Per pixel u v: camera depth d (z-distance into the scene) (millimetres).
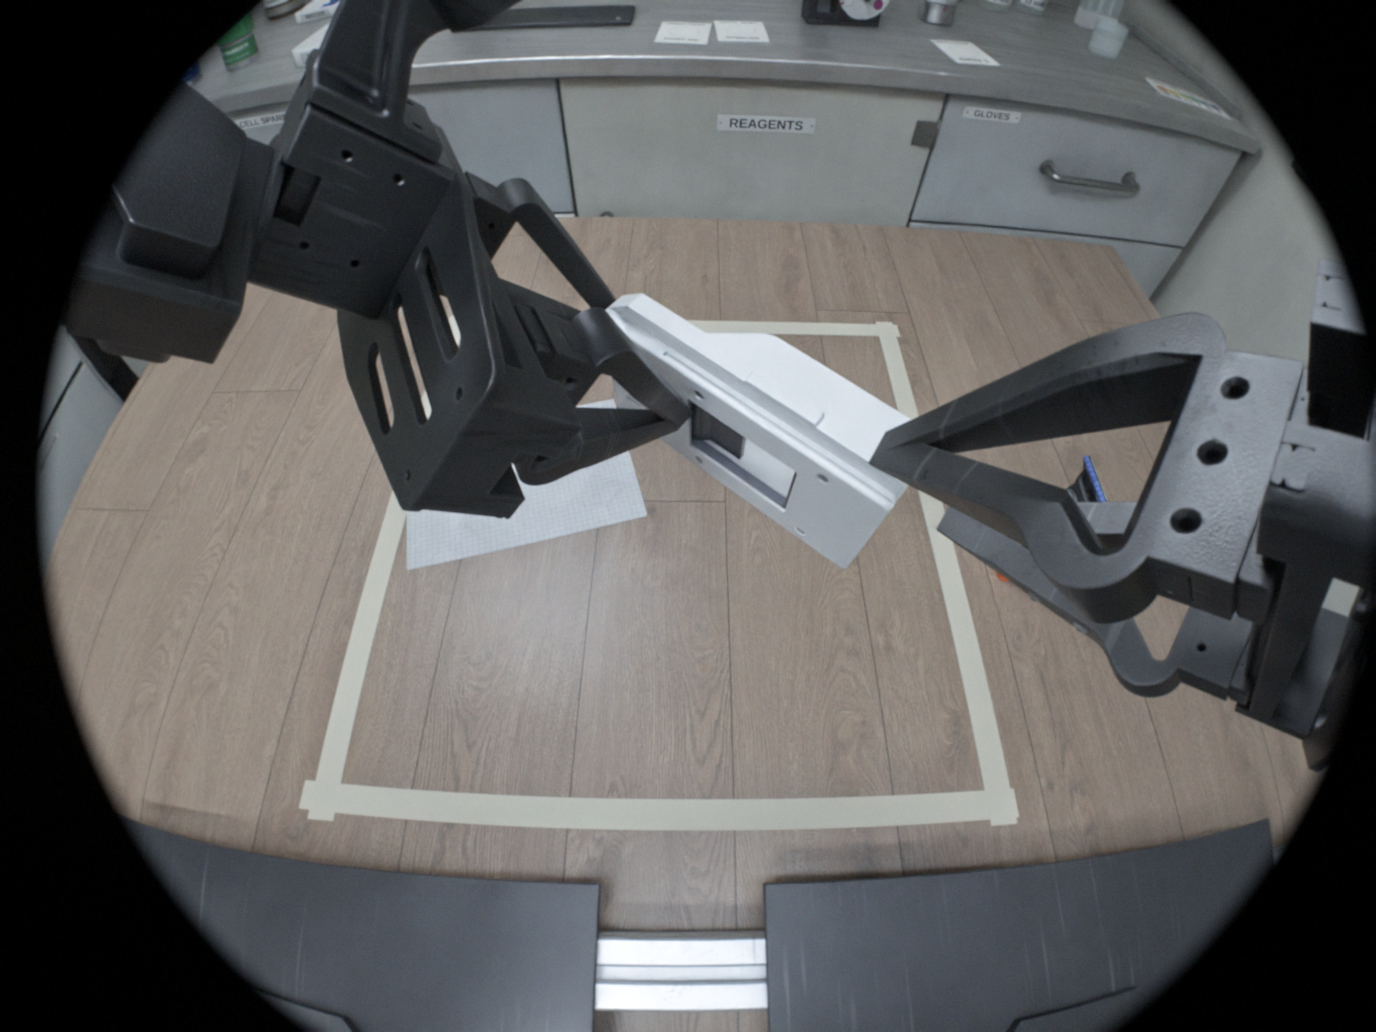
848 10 827
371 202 124
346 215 123
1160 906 321
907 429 147
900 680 451
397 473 127
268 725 411
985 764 417
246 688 425
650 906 362
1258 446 76
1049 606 165
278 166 112
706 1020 326
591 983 301
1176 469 84
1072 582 88
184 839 321
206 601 463
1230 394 85
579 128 845
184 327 107
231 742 401
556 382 132
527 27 806
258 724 411
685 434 247
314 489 530
